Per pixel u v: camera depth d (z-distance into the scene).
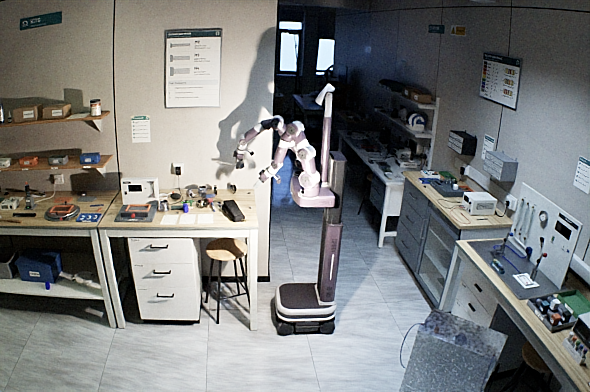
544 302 1.922
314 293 3.235
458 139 3.657
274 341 3.050
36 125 2.954
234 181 3.385
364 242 4.576
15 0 2.492
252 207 3.071
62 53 2.765
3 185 3.099
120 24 2.760
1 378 2.246
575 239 1.996
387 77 5.892
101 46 2.803
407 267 4.113
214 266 3.672
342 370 2.784
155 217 2.834
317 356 2.915
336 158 2.724
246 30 2.922
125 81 2.945
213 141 3.232
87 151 3.115
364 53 6.924
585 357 1.510
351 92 7.632
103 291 2.861
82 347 2.744
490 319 2.344
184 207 2.913
